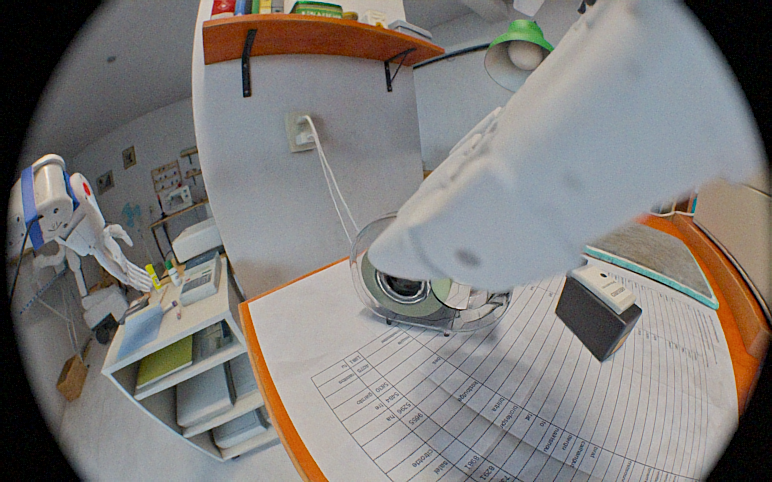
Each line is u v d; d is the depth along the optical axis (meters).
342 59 0.528
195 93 0.309
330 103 0.570
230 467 0.404
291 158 0.560
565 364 0.093
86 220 0.099
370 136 0.701
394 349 0.129
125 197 1.432
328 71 0.520
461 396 0.094
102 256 0.145
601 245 0.185
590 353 0.093
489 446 0.067
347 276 0.213
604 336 0.083
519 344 0.116
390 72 0.651
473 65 1.527
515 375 0.098
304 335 0.144
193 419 0.326
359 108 0.637
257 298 0.190
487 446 0.067
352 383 0.108
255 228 0.553
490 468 0.057
